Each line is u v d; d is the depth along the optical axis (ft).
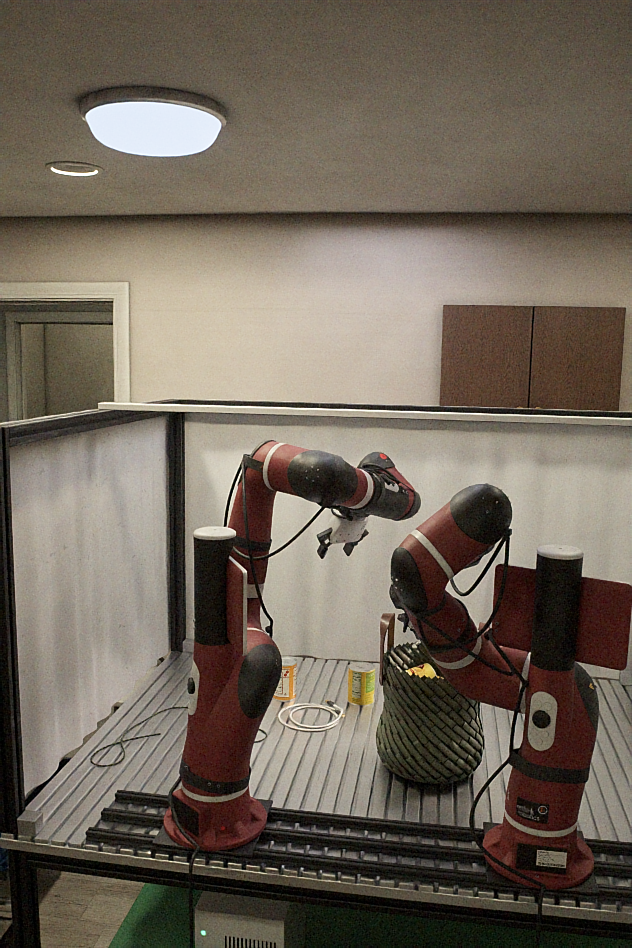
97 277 9.897
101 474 6.882
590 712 4.908
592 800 5.881
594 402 8.897
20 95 5.164
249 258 9.596
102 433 6.874
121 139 5.324
